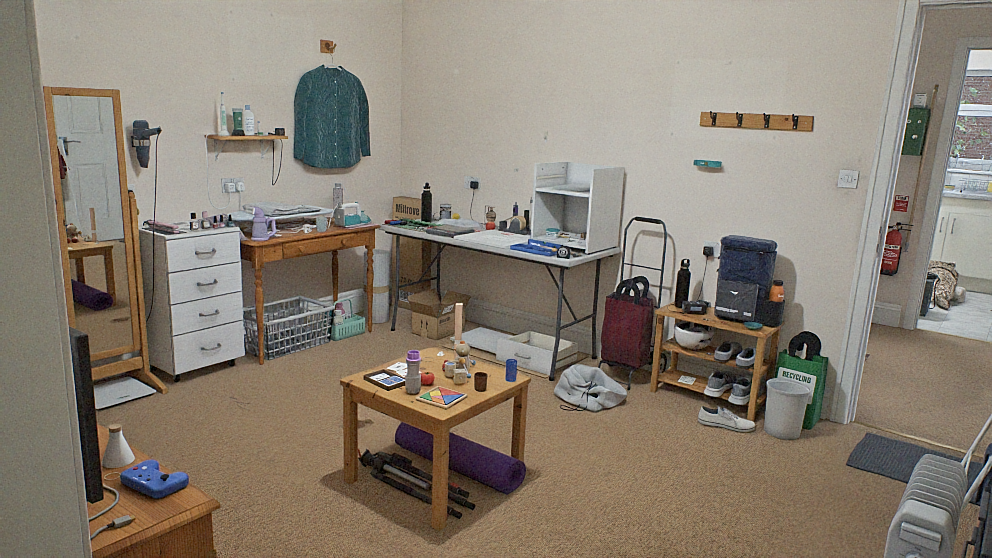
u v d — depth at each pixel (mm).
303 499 2766
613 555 2499
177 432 3269
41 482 806
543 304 4729
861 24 3334
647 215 4160
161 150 3877
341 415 3512
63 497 828
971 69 6862
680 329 3826
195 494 1505
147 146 3704
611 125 4209
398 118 5233
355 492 2830
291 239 4093
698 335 3780
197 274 3741
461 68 4832
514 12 4499
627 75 4096
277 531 2557
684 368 4150
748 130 3728
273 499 2758
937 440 3519
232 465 2998
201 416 3440
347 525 2609
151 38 3732
